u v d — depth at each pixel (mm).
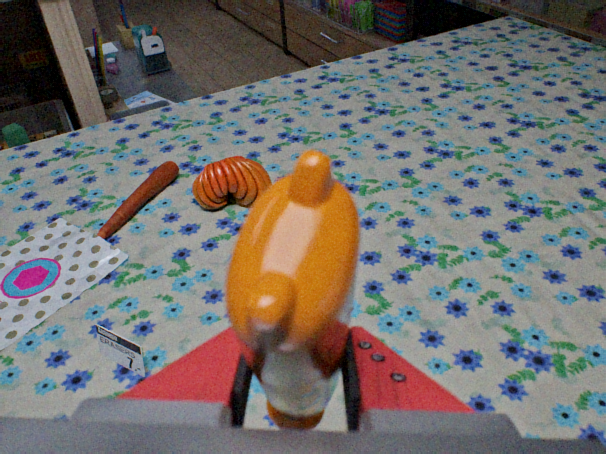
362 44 2423
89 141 881
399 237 635
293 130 865
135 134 890
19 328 555
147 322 552
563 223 636
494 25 1203
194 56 3300
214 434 83
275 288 77
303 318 81
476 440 84
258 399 471
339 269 85
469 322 525
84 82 976
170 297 579
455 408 109
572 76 962
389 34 2350
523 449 83
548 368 477
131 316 560
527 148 776
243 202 690
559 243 608
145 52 1551
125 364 505
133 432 83
